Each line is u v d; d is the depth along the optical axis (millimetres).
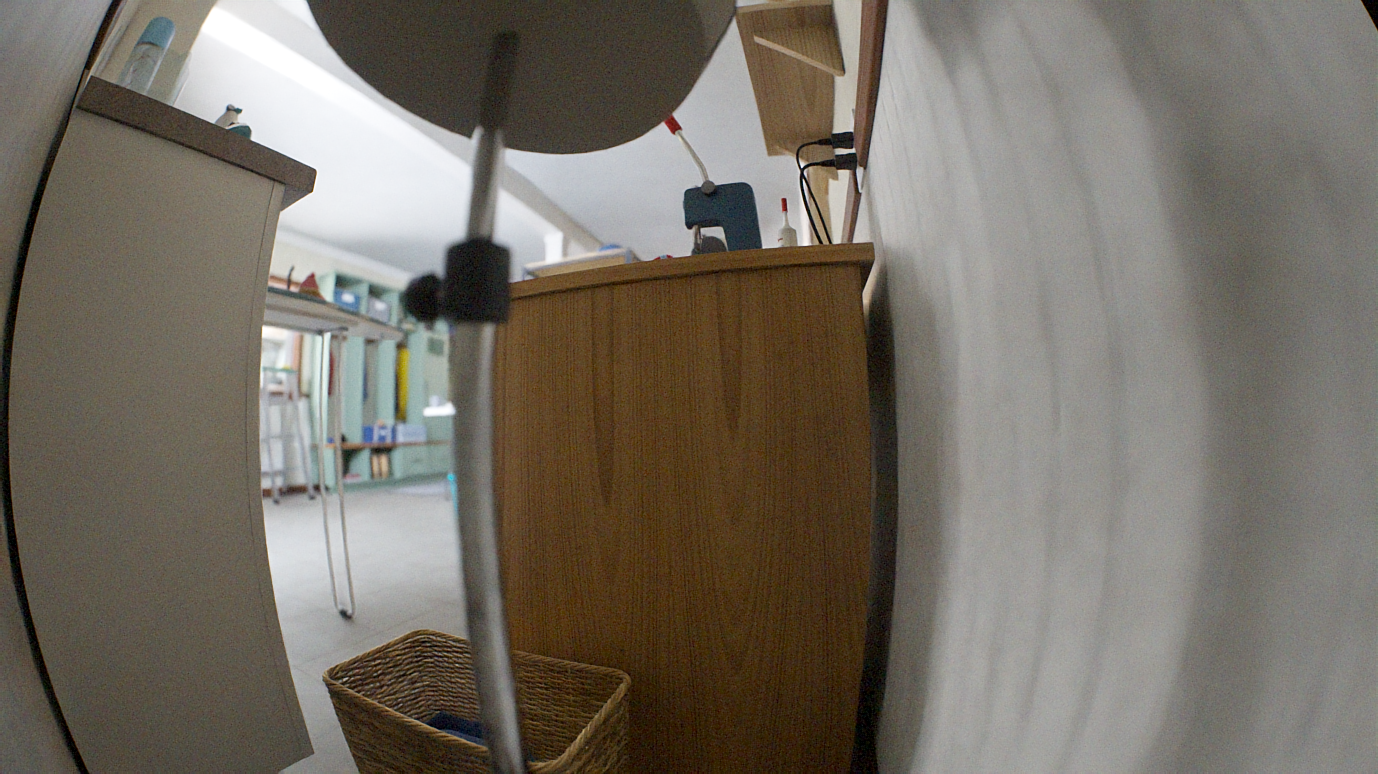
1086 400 138
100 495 228
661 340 629
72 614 165
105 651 194
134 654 230
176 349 329
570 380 663
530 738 629
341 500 1156
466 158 2701
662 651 619
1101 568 121
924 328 395
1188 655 66
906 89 323
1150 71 64
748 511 594
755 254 588
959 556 298
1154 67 61
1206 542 68
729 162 3268
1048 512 169
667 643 618
